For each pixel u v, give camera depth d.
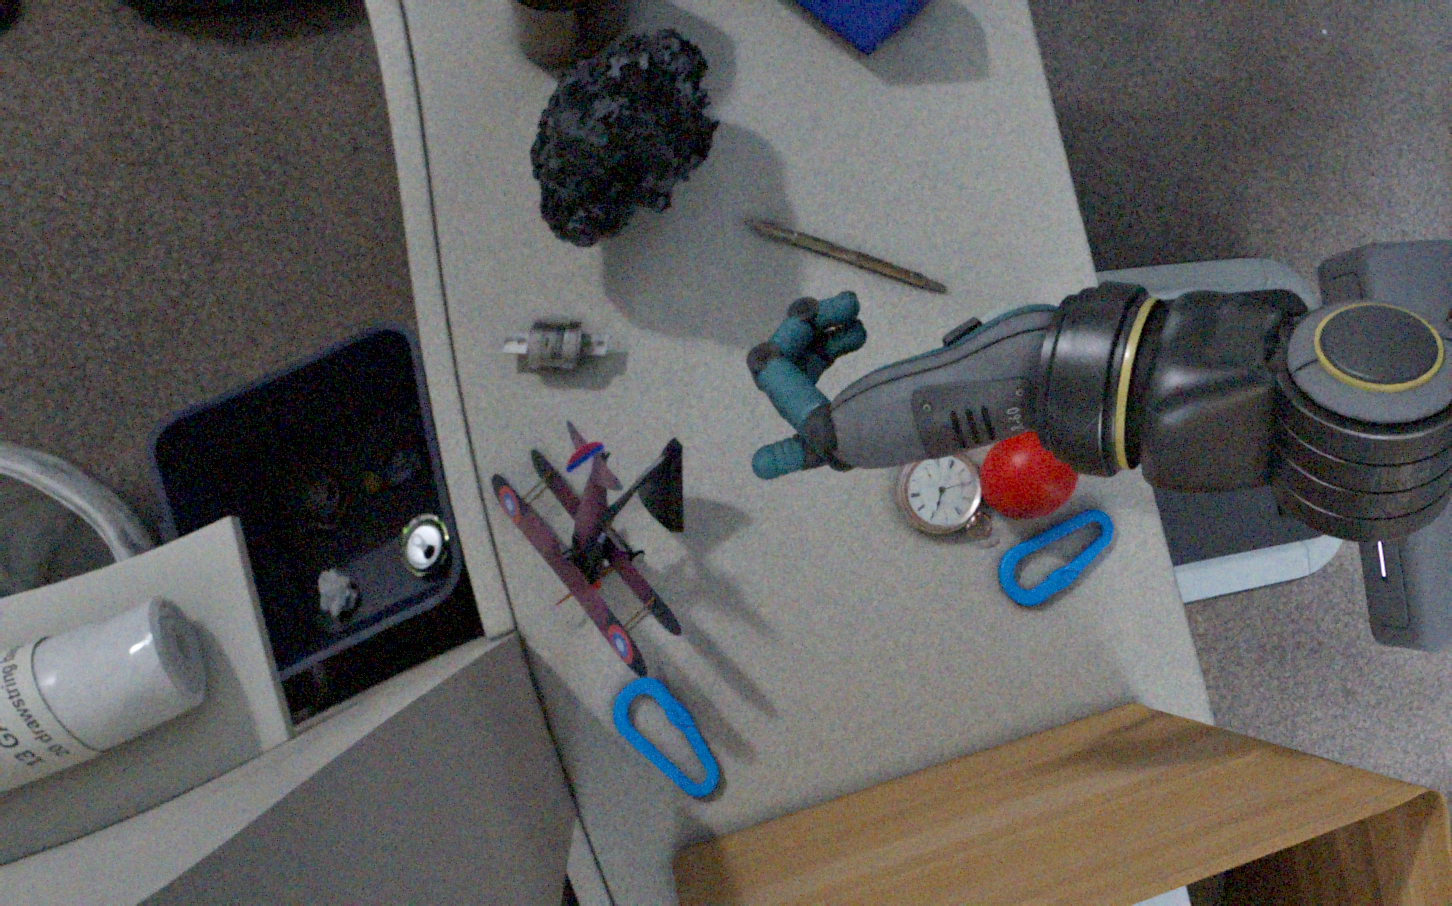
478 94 0.544
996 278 0.734
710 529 0.677
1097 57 1.619
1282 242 1.808
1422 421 0.380
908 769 0.758
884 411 0.399
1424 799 0.558
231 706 0.492
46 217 0.976
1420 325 0.387
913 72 0.681
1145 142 1.679
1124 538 0.803
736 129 0.636
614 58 0.471
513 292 0.589
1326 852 0.655
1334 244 1.850
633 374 0.638
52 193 0.975
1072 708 0.804
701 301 0.649
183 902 0.116
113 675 0.413
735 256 0.654
